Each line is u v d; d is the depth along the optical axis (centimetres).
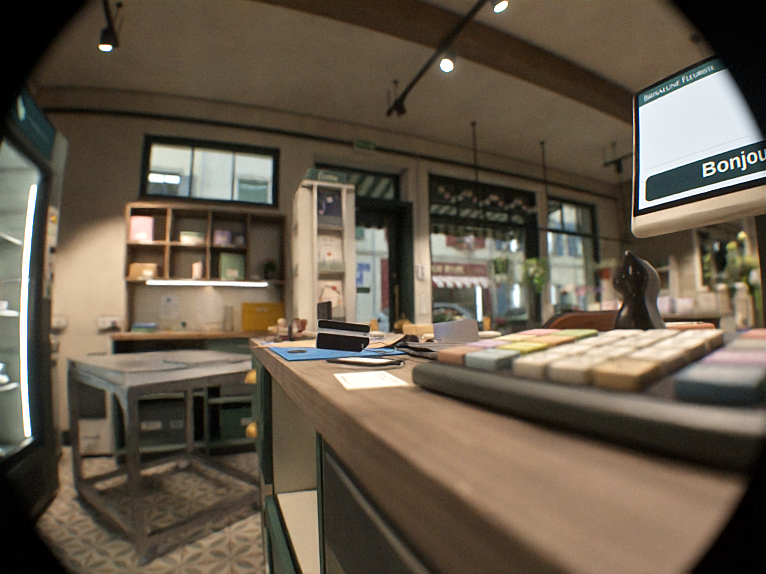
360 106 336.2
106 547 133.0
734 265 204.7
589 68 271.9
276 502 83.0
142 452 230.8
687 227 39.2
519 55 242.3
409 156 388.8
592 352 20.5
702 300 167.1
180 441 248.8
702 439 10.9
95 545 132.7
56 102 260.4
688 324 48.6
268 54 259.6
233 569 129.6
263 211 326.4
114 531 146.7
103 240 273.8
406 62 274.6
